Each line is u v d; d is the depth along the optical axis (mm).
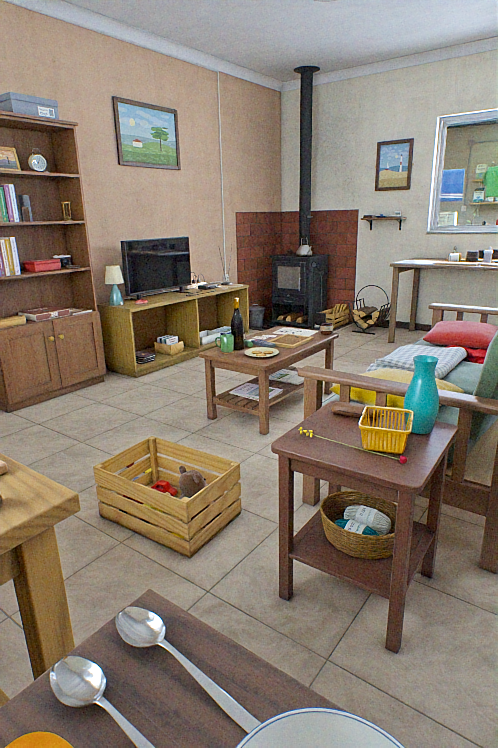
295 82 5228
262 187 5400
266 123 5265
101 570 1729
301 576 1678
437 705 1229
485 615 1498
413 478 1217
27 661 1378
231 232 5099
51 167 3374
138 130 3927
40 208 3360
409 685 1282
